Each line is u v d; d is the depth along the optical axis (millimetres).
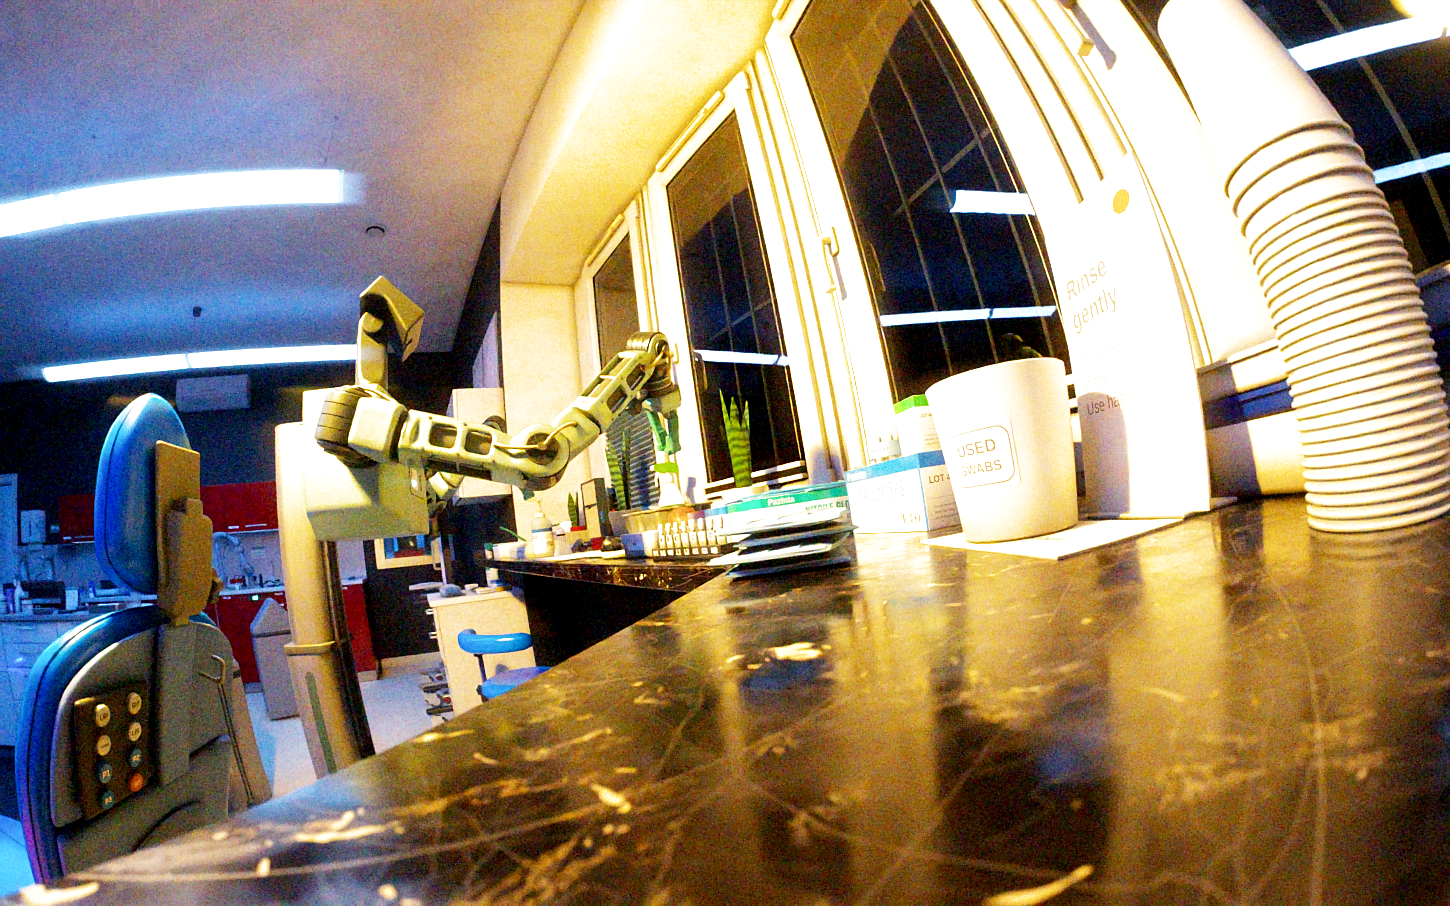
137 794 261
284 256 2696
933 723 99
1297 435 187
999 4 573
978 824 60
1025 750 76
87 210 1072
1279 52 92
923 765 82
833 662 160
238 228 2239
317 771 727
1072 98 518
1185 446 251
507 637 1814
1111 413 336
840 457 1272
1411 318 73
